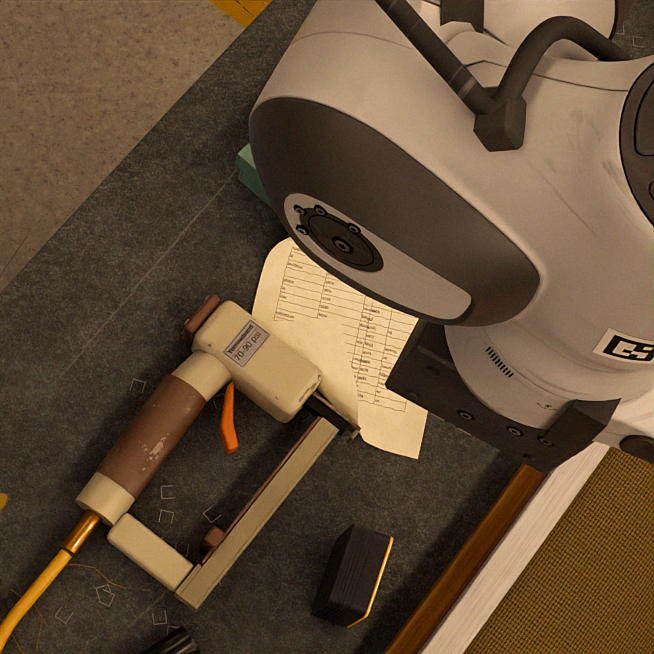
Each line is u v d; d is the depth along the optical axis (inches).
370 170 18.39
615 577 43.64
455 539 45.16
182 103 47.92
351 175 18.48
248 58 48.77
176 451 44.58
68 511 43.54
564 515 43.99
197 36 86.44
